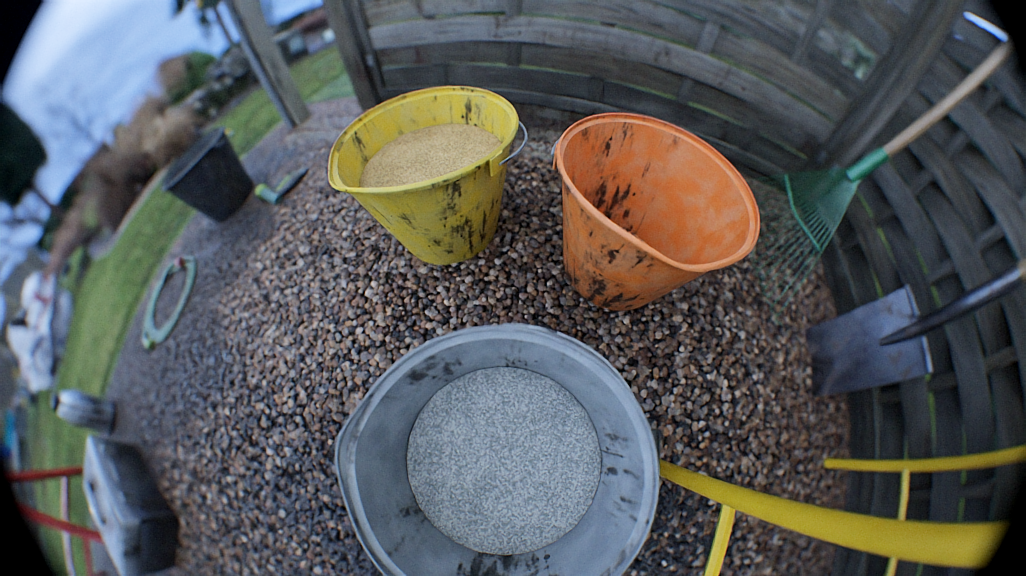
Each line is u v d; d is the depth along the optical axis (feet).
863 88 0.900
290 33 5.309
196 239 1.955
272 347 1.427
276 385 1.308
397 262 1.766
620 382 0.697
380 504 0.610
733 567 0.763
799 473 0.990
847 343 1.085
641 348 1.485
